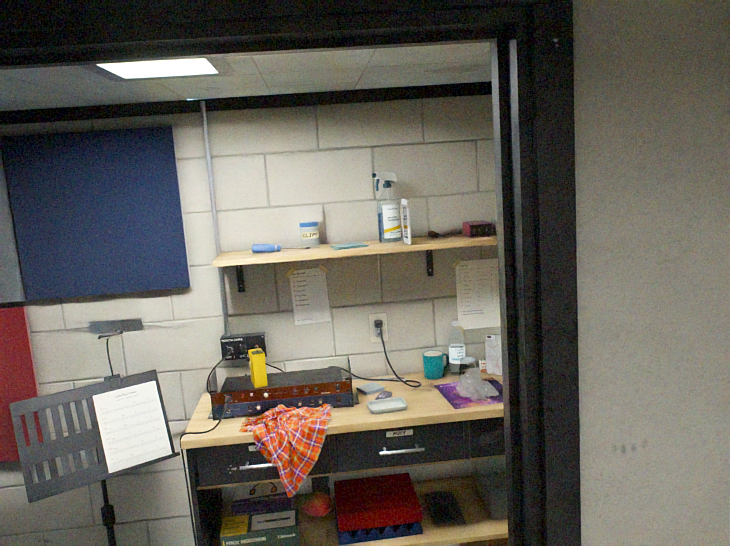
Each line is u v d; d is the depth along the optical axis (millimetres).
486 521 2330
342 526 2240
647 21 838
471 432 2175
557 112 830
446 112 2435
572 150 839
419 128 2436
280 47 845
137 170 2334
